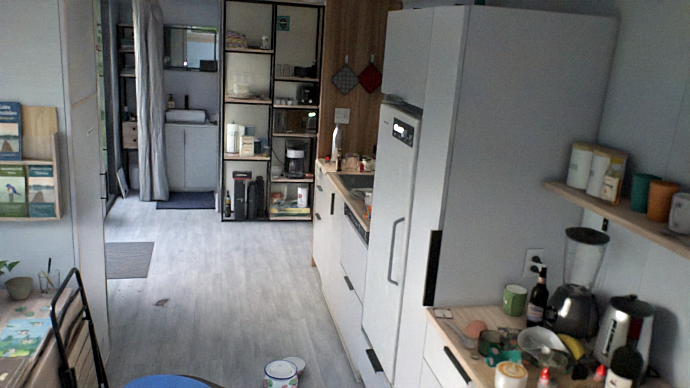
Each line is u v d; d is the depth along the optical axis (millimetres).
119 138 6189
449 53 1916
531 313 1951
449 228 2009
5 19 2117
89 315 2438
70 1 2246
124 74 6030
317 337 3591
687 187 1650
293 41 5530
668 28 1725
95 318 2765
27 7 2121
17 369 1800
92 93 2654
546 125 1979
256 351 3386
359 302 3091
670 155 1713
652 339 1777
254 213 5674
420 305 2167
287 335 3589
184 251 4789
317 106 5453
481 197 2003
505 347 1836
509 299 2040
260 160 5479
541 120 1969
